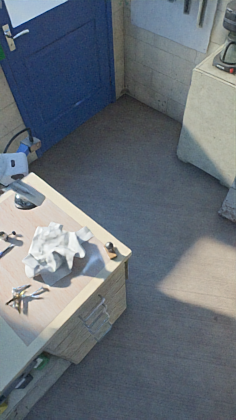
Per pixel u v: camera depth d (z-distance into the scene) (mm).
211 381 1670
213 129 2034
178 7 2047
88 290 1042
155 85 2700
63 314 1001
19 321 993
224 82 1744
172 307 1895
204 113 1994
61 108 2500
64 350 1223
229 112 1853
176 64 2390
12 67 1939
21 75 2023
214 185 2399
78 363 1741
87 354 1765
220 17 1914
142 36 2435
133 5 2281
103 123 2833
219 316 1856
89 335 1431
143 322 1852
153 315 1872
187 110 2080
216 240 2137
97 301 1172
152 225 2220
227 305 1891
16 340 962
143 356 1749
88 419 1595
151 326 1838
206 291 1943
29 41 1925
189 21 2060
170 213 2271
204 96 1902
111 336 1814
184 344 1777
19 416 1529
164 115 2866
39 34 1951
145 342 1790
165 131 2748
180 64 2364
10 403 1283
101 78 2663
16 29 1818
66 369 1726
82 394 1657
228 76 1769
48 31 1988
